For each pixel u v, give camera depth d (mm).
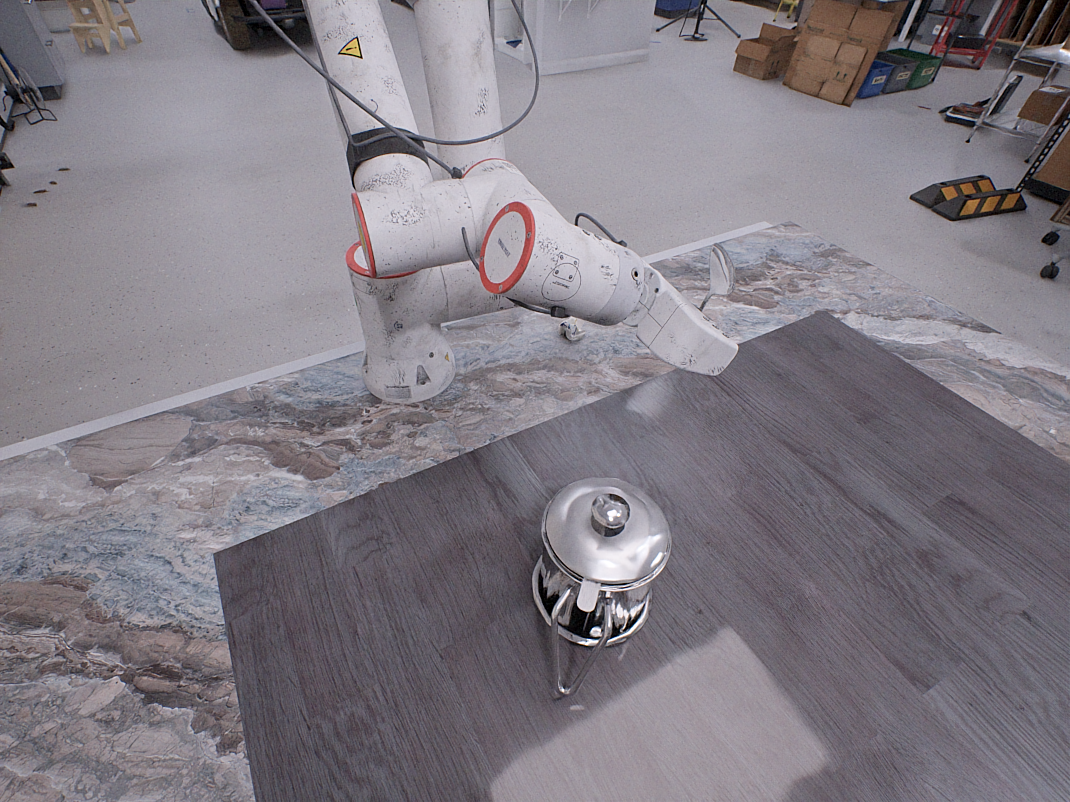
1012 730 523
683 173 3422
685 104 4407
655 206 3085
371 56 516
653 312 529
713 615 598
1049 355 2195
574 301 483
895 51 4972
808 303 1030
